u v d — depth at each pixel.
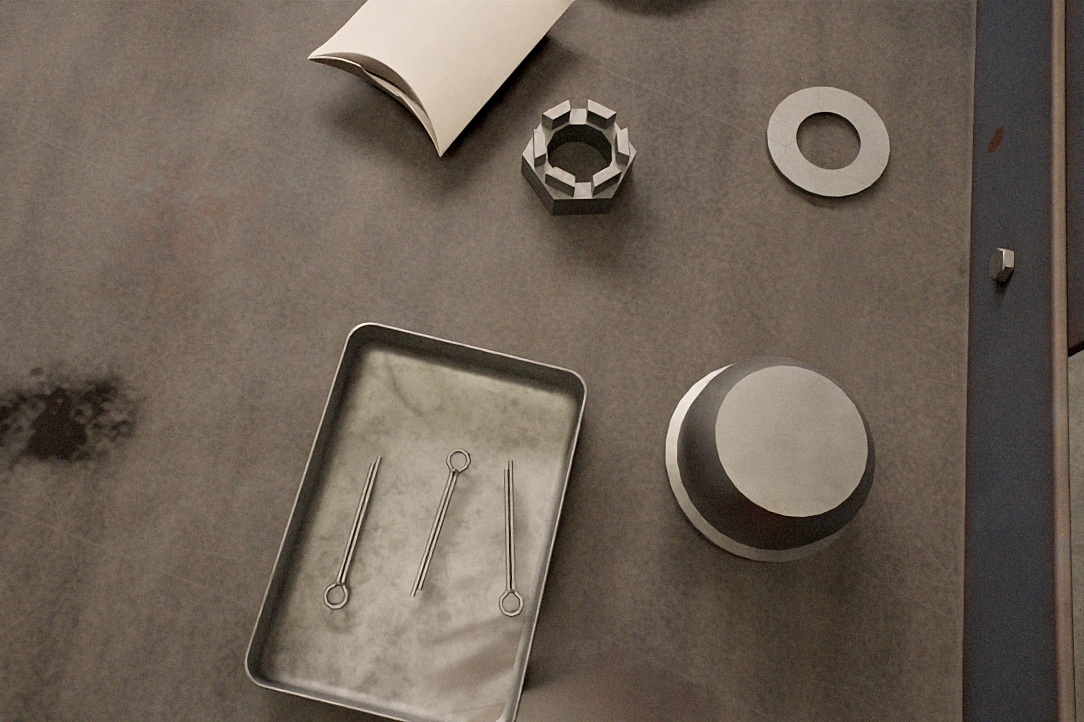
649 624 0.338
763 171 0.395
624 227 0.384
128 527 0.338
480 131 0.394
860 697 0.335
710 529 0.332
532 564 0.341
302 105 0.393
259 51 0.399
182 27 0.401
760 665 0.336
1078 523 1.240
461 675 0.328
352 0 0.409
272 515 0.342
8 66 0.391
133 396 0.352
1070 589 0.290
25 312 0.360
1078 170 0.328
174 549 0.337
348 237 0.376
